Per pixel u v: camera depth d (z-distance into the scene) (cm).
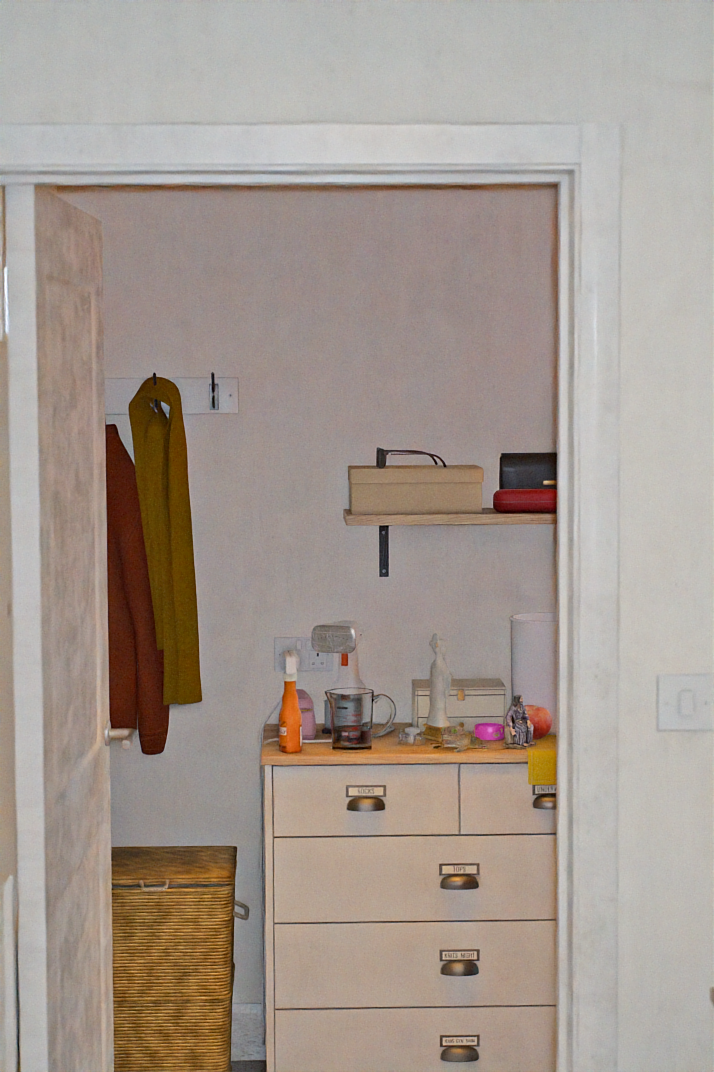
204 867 501.9
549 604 531.4
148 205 520.8
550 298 525.7
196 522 527.0
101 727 409.1
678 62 314.1
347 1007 492.5
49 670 341.6
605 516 317.2
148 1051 498.2
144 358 523.5
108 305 522.3
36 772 334.7
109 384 521.9
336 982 490.5
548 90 313.8
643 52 313.9
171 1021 497.6
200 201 521.1
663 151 315.0
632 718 321.3
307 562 528.6
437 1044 492.3
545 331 526.3
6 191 327.9
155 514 519.0
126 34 311.2
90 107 311.8
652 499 318.9
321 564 528.8
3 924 326.8
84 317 388.1
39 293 333.0
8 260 328.7
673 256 316.2
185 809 532.3
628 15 313.4
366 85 312.9
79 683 379.0
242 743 531.5
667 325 317.0
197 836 532.9
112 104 311.9
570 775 324.7
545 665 507.9
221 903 495.1
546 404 527.6
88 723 391.0
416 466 519.3
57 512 352.9
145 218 521.0
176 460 517.2
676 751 321.9
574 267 315.9
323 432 526.3
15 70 311.1
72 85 311.5
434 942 490.5
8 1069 329.3
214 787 532.1
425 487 507.1
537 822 489.2
